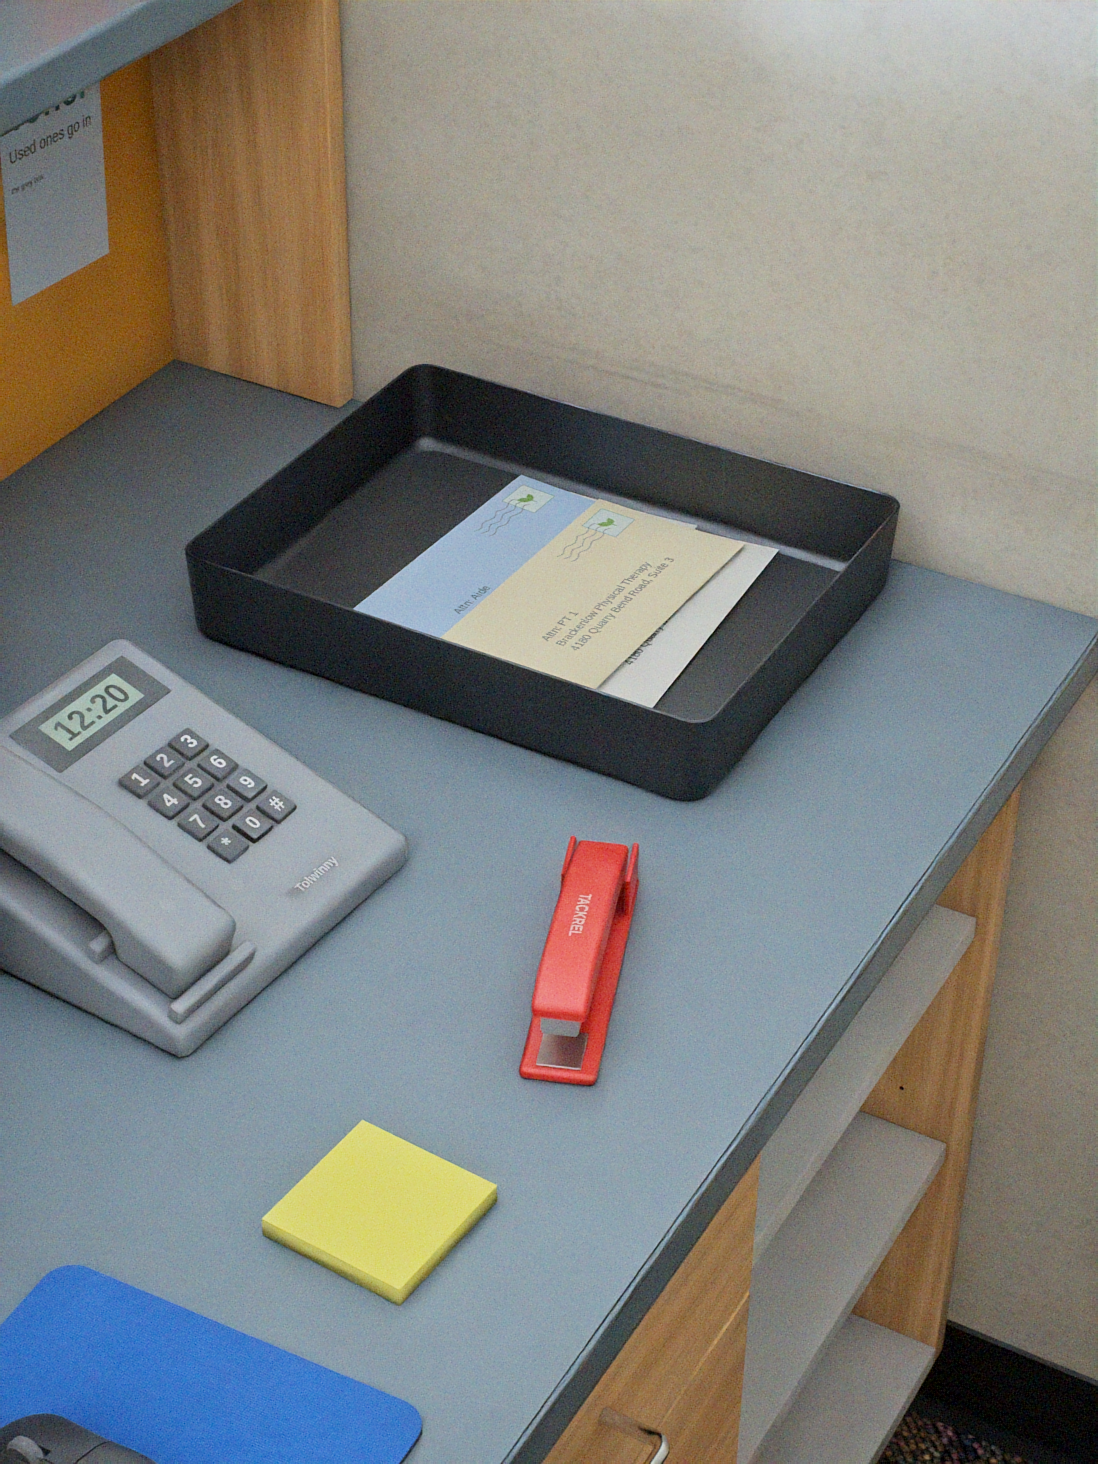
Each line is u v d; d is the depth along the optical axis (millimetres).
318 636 1578
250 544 1665
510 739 1547
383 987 1384
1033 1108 1901
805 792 1519
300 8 1701
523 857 1470
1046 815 1764
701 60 1603
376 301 1818
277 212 1794
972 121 1537
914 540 1704
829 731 1566
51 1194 1266
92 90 1736
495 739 1556
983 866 1785
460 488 1770
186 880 1351
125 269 1826
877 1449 1971
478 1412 1167
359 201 1782
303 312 1828
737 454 1700
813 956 1408
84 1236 1245
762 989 1387
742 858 1472
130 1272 1228
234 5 1725
